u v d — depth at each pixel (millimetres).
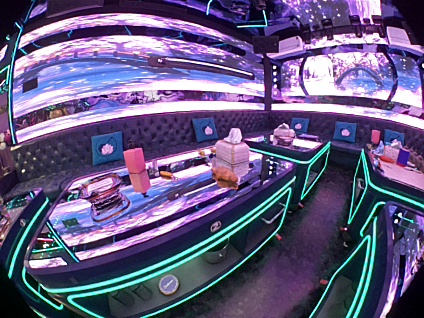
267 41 2007
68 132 1169
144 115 1860
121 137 1534
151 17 1411
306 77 2386
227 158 736
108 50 1273
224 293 494
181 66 1948
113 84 1477
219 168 557
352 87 1627
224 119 2554
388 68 843
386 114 1172
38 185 730
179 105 2140
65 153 1173
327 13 1106
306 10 1252
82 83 1214
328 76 1970
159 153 1668
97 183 410
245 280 555
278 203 594
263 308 385
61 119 1153
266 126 3398
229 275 596
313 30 1776
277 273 560
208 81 2325
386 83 996
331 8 939
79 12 737
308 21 1539
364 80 1370
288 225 901
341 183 1306
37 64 662
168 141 1999
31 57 535
